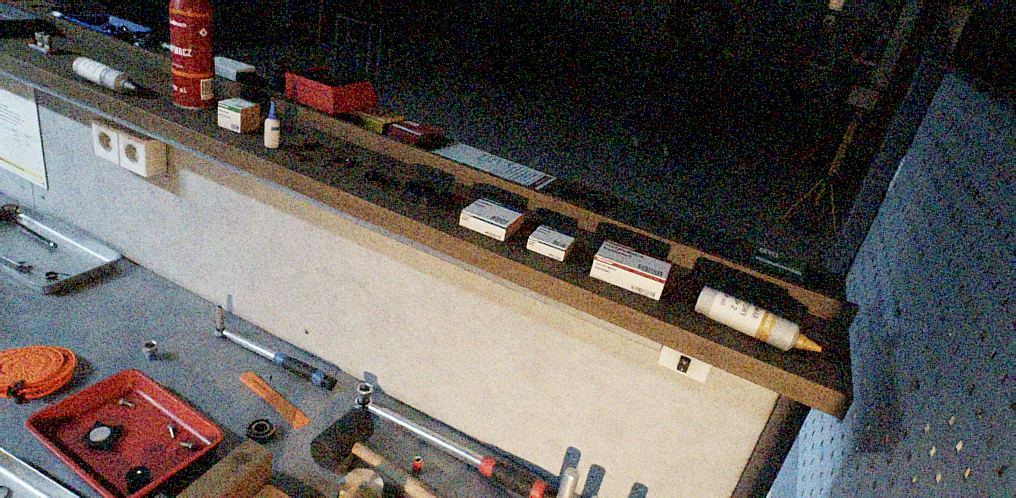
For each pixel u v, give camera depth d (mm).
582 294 760
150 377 1124
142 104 1030
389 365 1169
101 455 957
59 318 1216
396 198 889
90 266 1379
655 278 758
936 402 632
